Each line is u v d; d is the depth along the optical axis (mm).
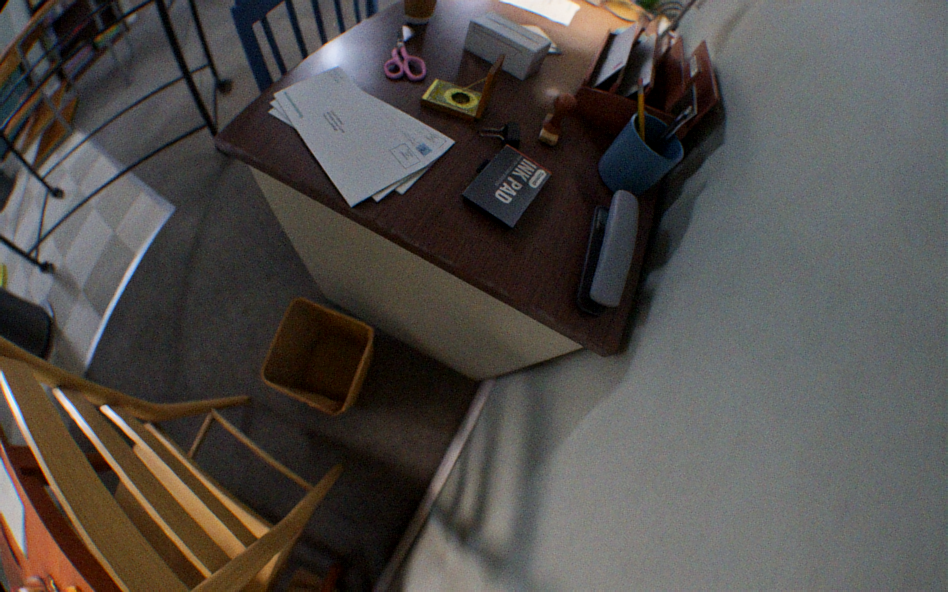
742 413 181
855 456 84
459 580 409
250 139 343
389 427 967
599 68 475
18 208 612
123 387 744
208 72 1189
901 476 51
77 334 709
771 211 230
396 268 499
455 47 470
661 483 217
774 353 177
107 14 837
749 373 192
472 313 520
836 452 98
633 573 179
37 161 673
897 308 87
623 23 671
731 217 291
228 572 204
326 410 695
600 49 466
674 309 329
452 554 498
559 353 503
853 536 60
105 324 772
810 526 88
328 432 919
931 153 58
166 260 919
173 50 543
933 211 63
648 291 404
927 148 61
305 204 442
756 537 116
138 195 940
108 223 866
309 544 789
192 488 314
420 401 1012
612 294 336
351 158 358
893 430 68
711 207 337
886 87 90
